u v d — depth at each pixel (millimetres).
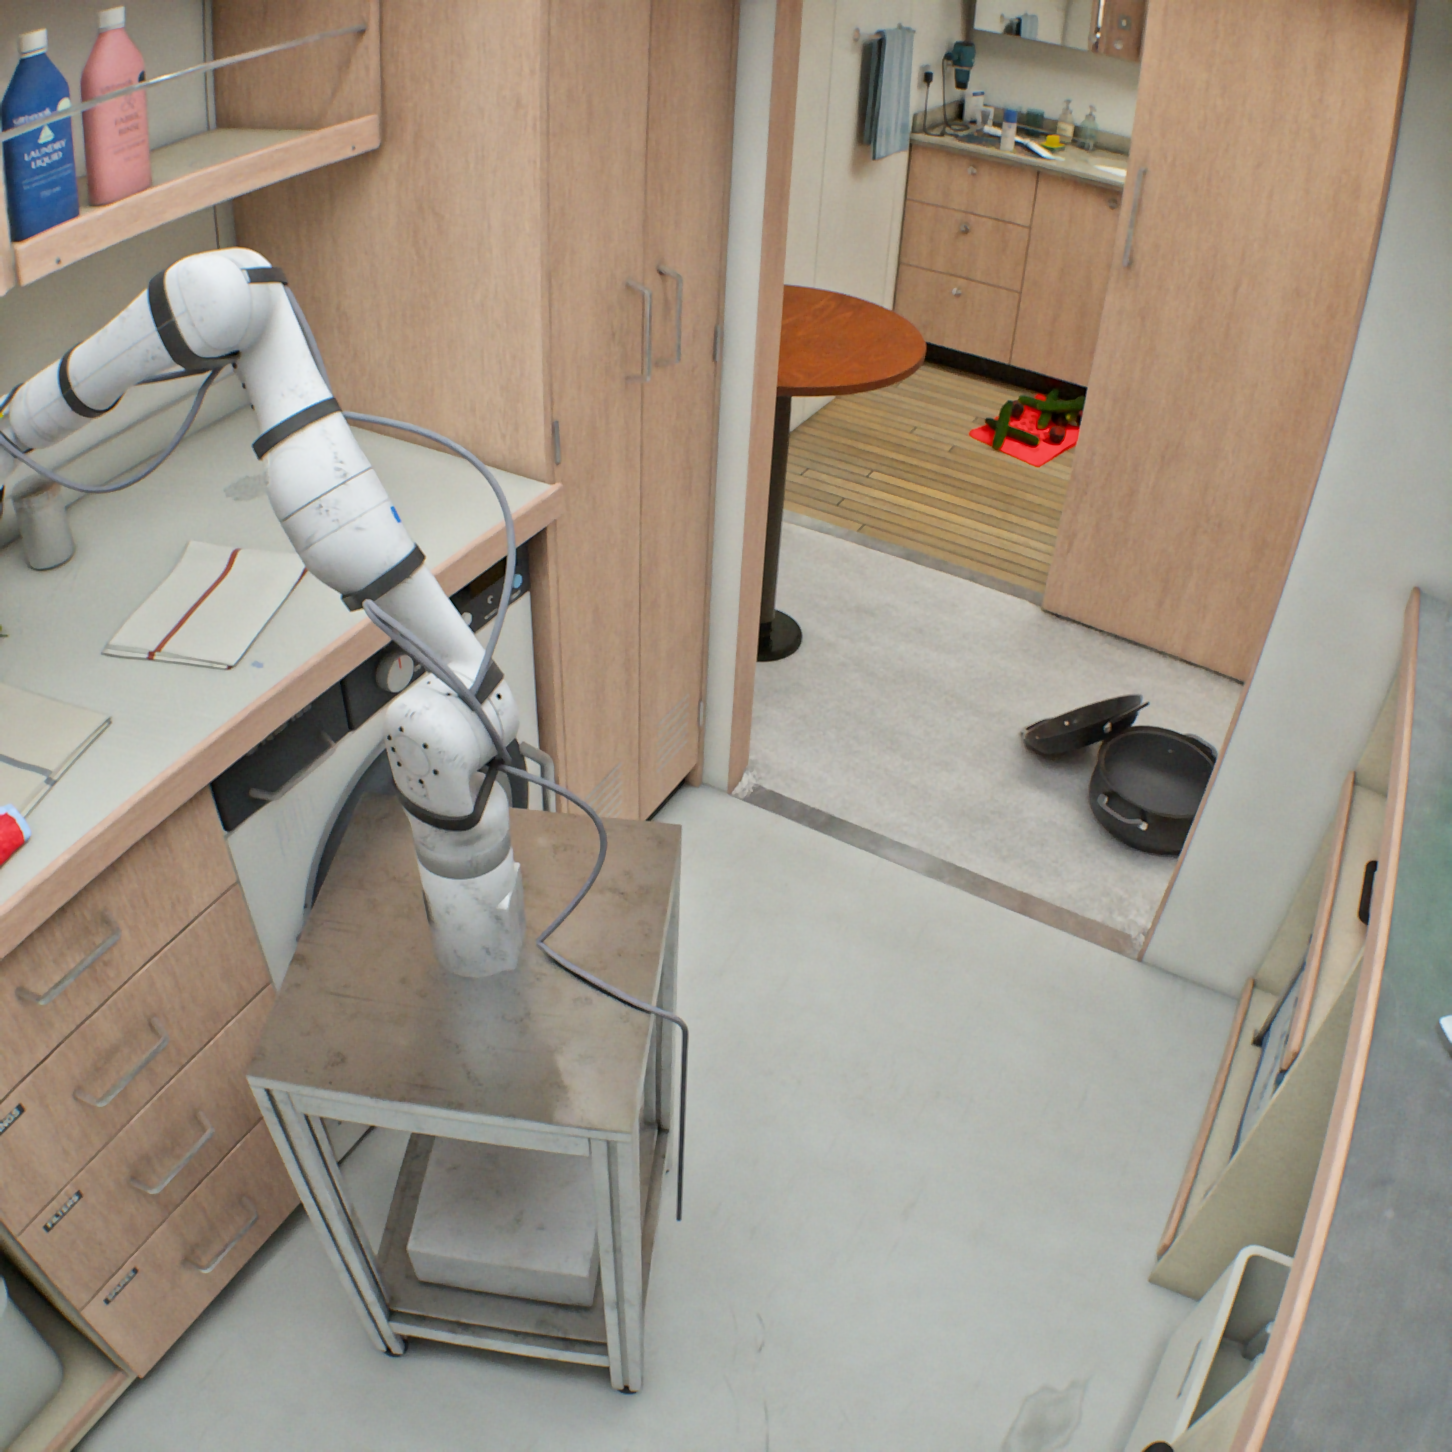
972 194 3806
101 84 1083
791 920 2234
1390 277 1326
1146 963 2179
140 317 891
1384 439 1454
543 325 1469
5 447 977
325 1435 1432
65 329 1431
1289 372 2387
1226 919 2030
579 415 1621
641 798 2263
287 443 952
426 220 1456
